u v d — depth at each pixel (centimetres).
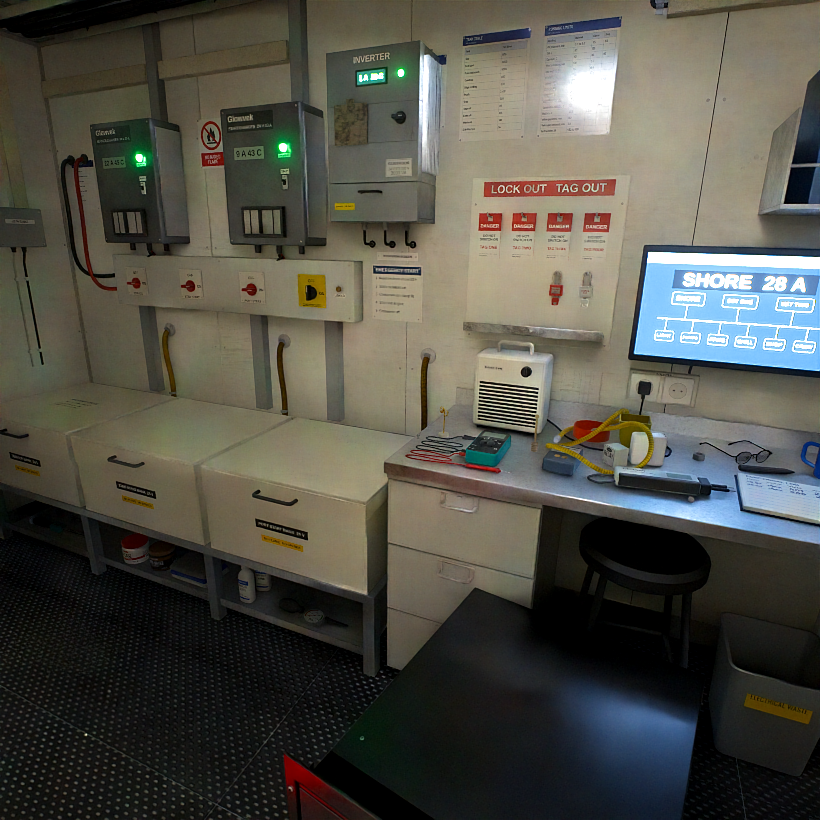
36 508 262.8
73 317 267.7
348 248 200.5
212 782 136.1
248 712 157.1
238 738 148.6
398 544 152.4
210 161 213.9
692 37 142.0
